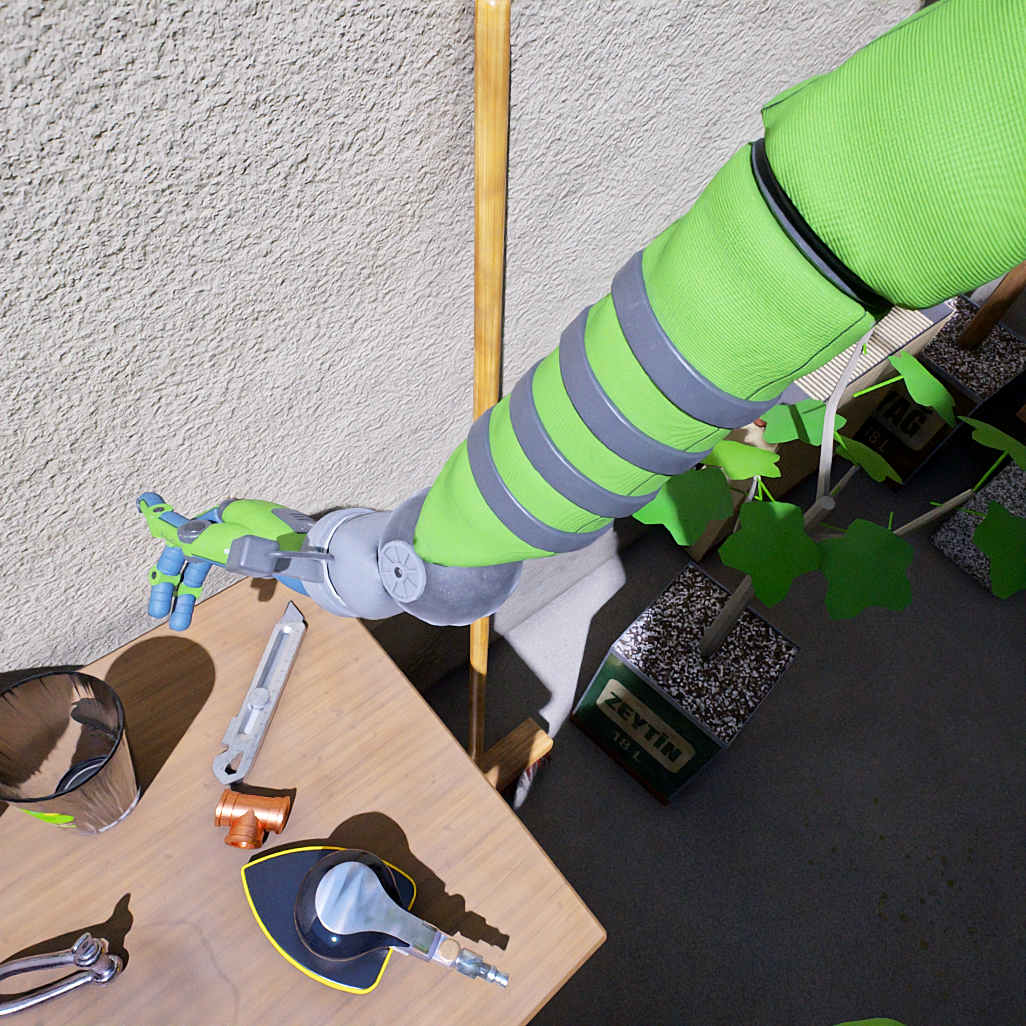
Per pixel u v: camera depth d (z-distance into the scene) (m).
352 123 0.584
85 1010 0.669
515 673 1.744
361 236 0.662
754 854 1.642
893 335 1.709
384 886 0.671
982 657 1.958
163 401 0.650
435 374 0.869
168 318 0.598
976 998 1.587
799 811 1.700
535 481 0.378
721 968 1.532
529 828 1.593
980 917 1.660
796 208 0.287
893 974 1.580
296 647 0.821
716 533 1.848
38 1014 0.664
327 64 0.542
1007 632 2.005
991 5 0.252
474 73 0.609
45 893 0.702
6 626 0.723
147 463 0.687
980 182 0.254
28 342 0.544
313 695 0.813
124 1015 0.671
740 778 1.713
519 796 1.619
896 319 1.737
